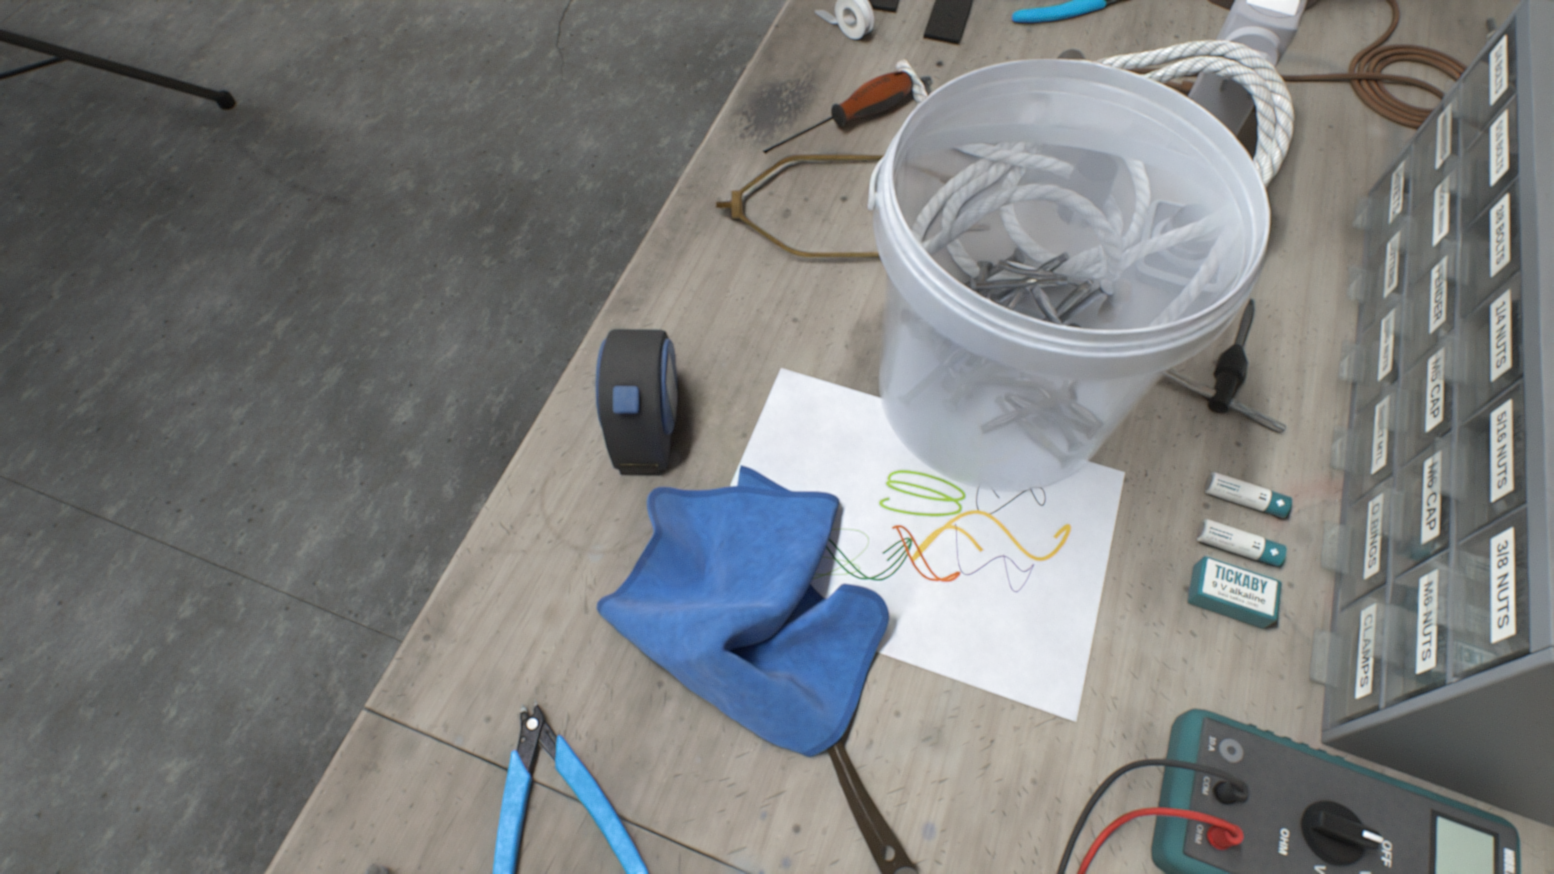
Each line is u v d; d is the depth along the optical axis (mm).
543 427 599
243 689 1405
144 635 1446
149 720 1381
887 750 499
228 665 1423
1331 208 696
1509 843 444
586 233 1861
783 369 621
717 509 563
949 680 518
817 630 511
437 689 515
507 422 1640
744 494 561
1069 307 600
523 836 478
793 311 647
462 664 522
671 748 500
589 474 582
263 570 1500
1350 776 459
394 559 1510
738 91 759
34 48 1837
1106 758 498
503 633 531
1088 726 506
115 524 1541
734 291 655
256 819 1313
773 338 635
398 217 1881
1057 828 480
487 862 471
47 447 1613
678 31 2173
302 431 1630
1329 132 737
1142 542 560
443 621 534
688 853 474
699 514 565
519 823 473
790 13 809
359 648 1437
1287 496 562
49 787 1334
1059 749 500
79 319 1751
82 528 1536
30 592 1481
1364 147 728
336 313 1759
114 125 2011
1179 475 583
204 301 1773
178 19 2189
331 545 1522
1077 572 549
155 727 1376
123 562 1507
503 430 1632
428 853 473
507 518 567
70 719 1382
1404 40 793
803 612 523
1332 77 759
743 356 627
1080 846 476
